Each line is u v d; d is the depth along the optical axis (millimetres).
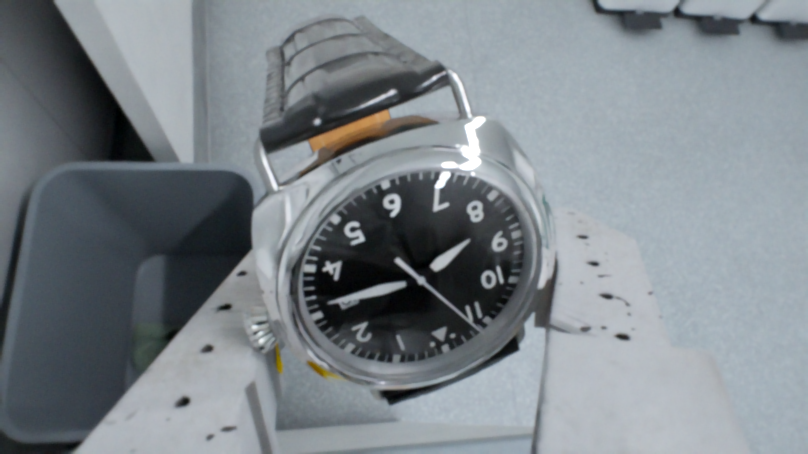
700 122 1560
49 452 777
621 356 56
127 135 1247
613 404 51
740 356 1329
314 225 66
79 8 581
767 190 1519
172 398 66
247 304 84
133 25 712
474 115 71
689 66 1627
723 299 1375
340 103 65
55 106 934
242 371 70
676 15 1675
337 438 508
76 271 876
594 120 1496
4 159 778
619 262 91
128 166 816
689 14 1668
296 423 1102
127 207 928
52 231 810
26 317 739
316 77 72
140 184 860
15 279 735
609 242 98
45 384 778
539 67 1525
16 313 721
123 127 1231
